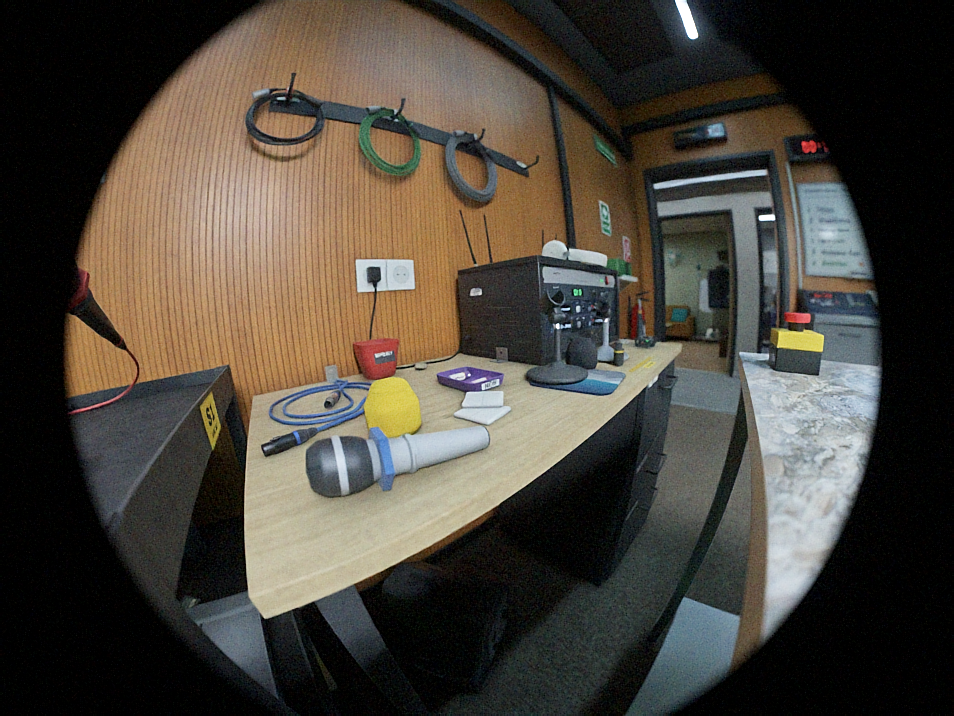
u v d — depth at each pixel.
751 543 0.081
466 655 0.442
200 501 0.438
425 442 0.249
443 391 0.514
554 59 1.187
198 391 0.342
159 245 0.355
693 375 2.964
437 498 0.216
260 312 0.533
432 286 0.833
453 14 0.664
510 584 0.811
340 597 0.178
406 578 0.591
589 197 1.451
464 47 0.777
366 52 0.556
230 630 0.211
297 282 0.582
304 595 0.125
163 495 0.096
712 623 0.350
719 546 0.731
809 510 0.064
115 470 0.107
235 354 0.502
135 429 0.180
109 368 0.301
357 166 0.631
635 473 0.638
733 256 2.504
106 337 0.190
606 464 0.695
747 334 2.481
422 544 0.184
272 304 0.549
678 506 1.029
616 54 1.214
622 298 1.847
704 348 4.511
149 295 0.356
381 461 0.215
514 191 1.029
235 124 0.403
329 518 0.185
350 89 0.563
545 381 0.493
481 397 0.426
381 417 0.316
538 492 0.906
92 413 0.206
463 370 0.606
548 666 0.491
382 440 0.219
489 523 1.101
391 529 0.179
